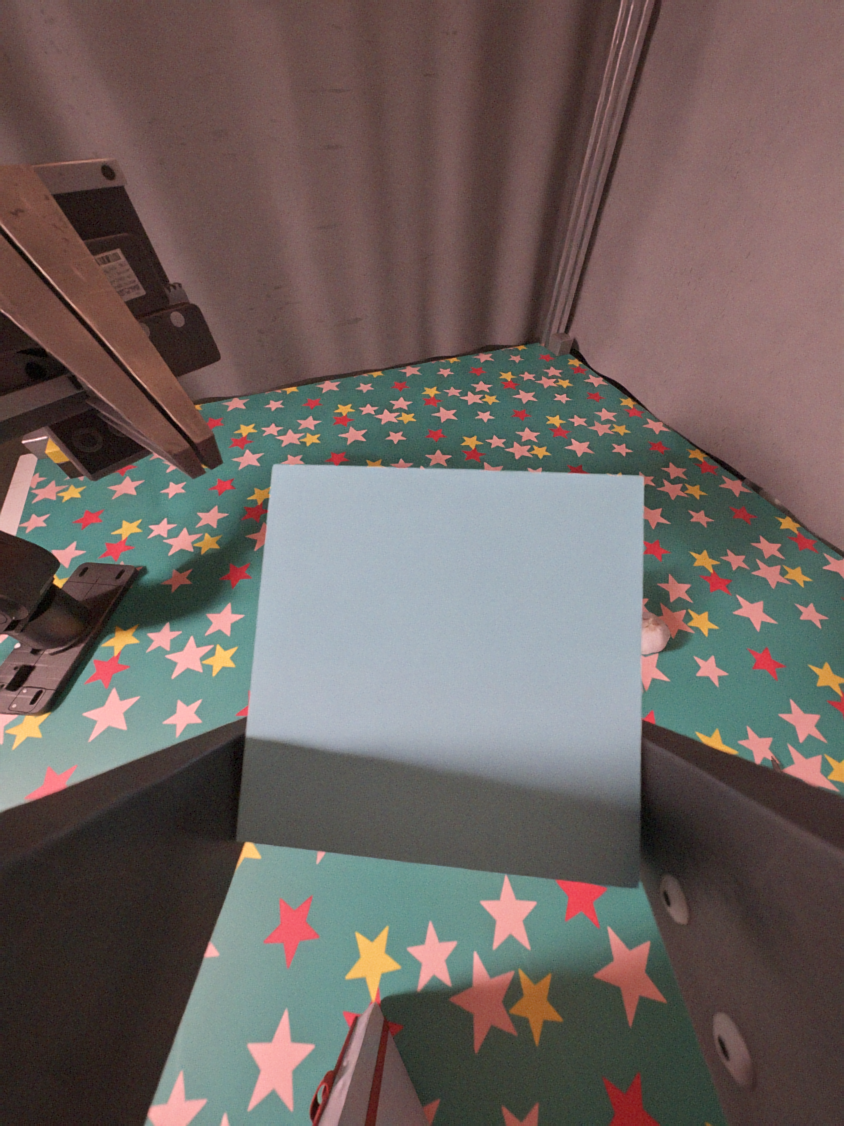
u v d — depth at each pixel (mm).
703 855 55
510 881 325
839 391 520
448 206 687
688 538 571
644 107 636
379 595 76
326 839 73
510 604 74
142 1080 50
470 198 688
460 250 743
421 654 75
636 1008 282
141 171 510
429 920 308
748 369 600
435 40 538
